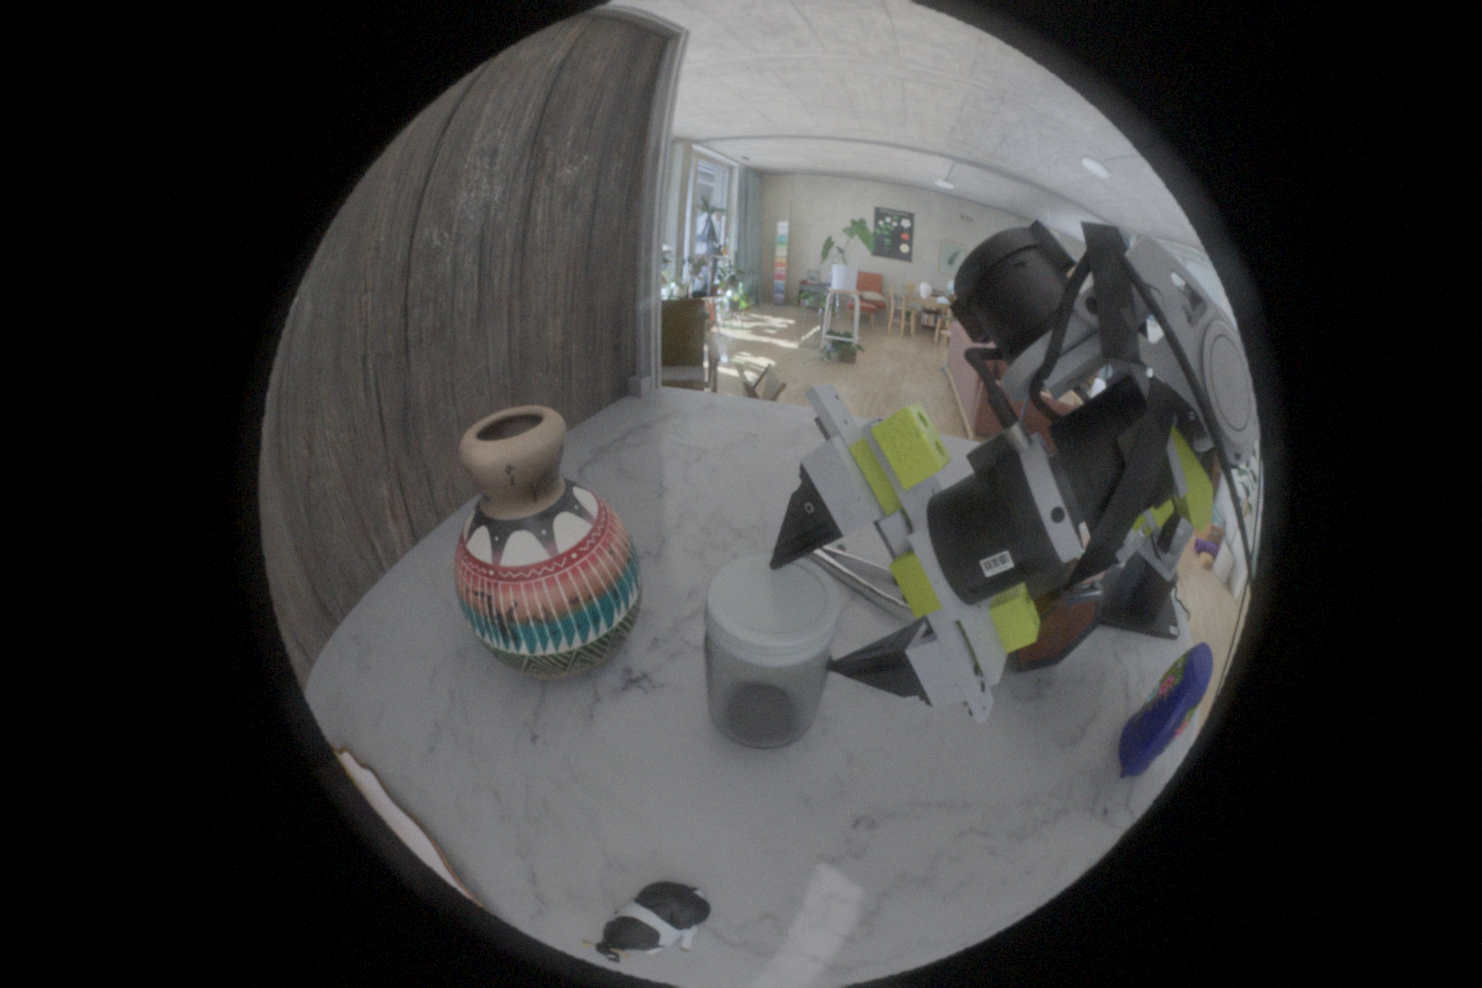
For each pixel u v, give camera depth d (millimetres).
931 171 5080
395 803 108
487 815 174
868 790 244
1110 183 1909
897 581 188
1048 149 2149
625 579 291
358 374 279
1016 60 640
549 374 647
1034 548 147
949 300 7713
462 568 241
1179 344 68
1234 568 1244
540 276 553
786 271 8505
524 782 216
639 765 255
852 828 216
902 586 187
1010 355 157
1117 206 2427
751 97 2925
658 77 545
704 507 551
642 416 798
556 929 88
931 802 227
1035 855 144
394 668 258
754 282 8365
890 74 1875
